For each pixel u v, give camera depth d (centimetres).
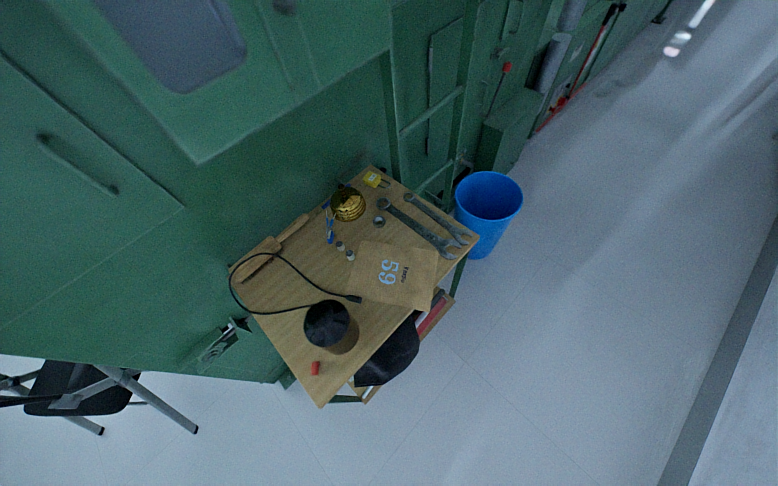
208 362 88.1
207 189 58.0
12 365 162.9
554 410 121.0
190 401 140.7
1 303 43.9
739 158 178.4
